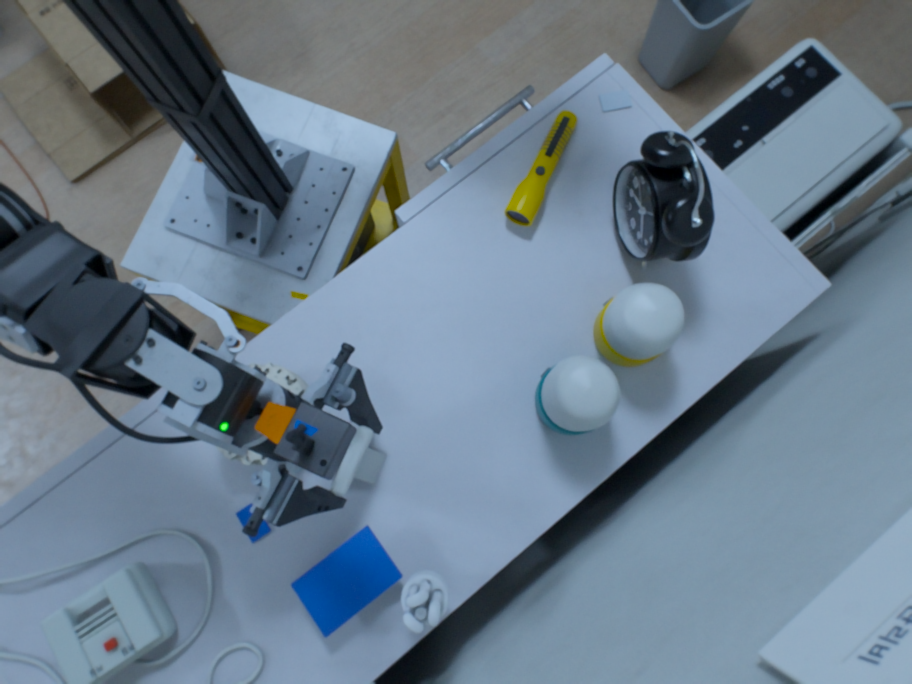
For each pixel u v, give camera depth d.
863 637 0.246
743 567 0.382
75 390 1.437
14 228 0.481
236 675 0.628
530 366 0.689
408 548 0.651
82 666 0.593
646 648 0.381
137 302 0.442
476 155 0.740
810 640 0.266
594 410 0.574
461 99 1.579
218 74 0.710
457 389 0.684
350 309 0.702
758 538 0.402
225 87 0.733
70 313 0.436
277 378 0.630
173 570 0.648
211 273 0.999
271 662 0.630
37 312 0.437
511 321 0.699
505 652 0.570
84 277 0.450
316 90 1.585
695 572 0.425
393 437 0.674
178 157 1.039
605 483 0.916
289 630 0.636
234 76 1.068
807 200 0.931
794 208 0.927
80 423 1.422
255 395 0.472
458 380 0.686
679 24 1.376
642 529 0.594
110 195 1.530
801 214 0.935
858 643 0.245
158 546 0.652
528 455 0.670
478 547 0.651
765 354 0.897
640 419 0.677
